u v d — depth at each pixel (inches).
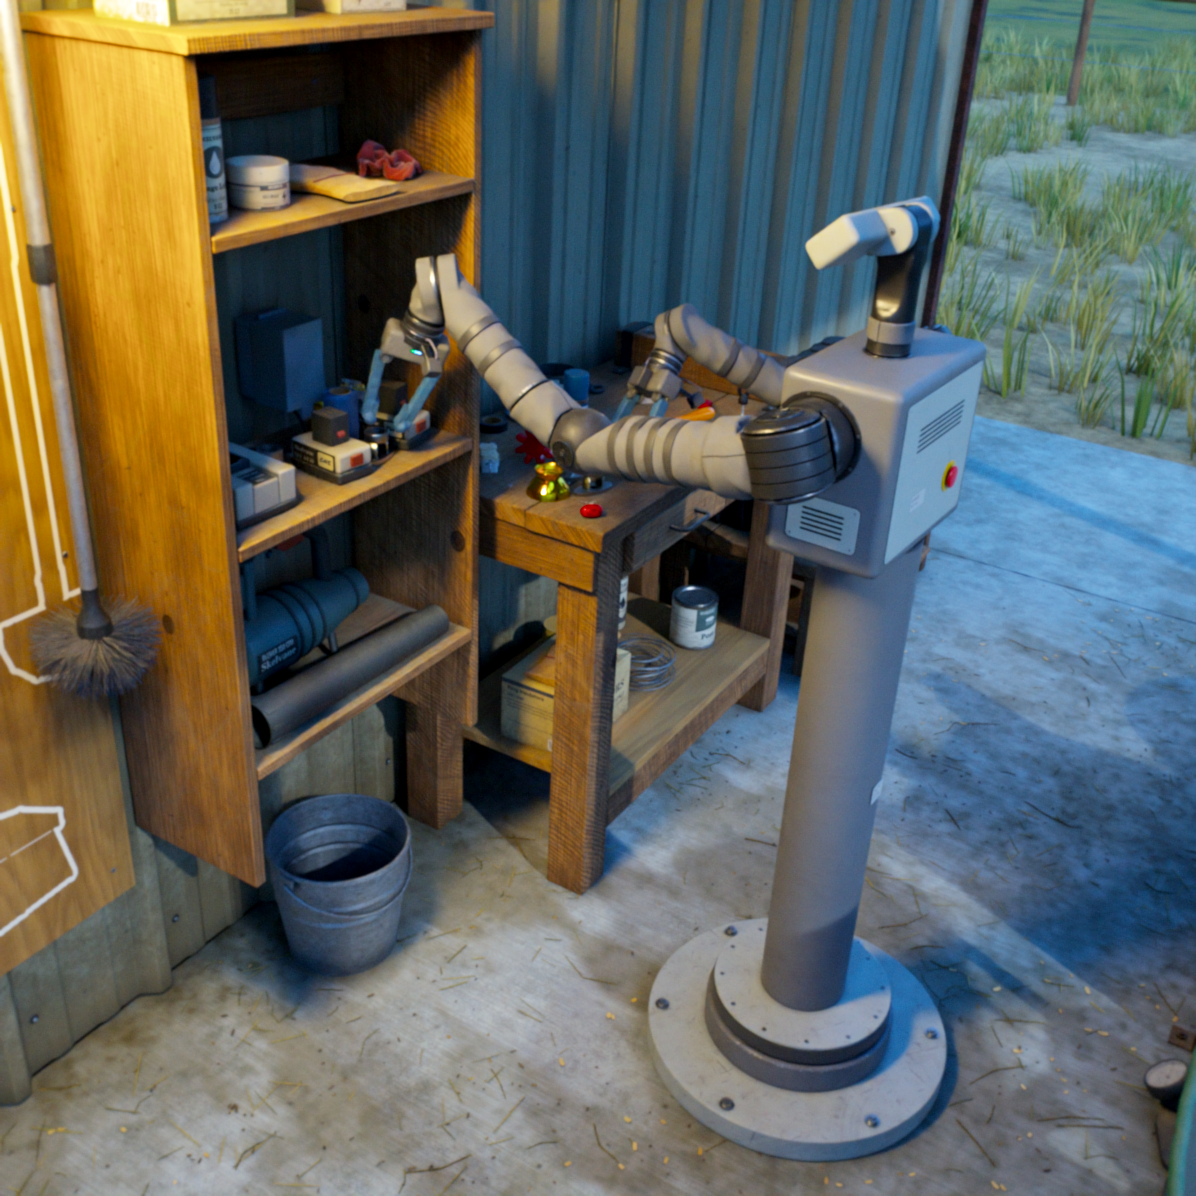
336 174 77.66
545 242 113.00
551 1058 94.33
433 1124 88.83
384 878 96.89
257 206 72.03
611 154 119.49
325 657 93.71
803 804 85.03
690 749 128.95
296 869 103.74
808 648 81.49
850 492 71.15
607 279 124.75
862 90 164.39
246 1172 84.82
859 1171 87.36
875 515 70.81
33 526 75.06
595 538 93.14
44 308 67.53
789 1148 87.35
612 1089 92.20
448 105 82.35
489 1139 88.02
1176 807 124.85
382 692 90.67
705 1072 91.56
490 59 100.93
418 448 89.28
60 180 69.76
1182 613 159.57
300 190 76.29
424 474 94.99
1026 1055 96.94
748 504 138.14
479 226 85.32
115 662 74.44
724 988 93.54
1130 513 185.23
